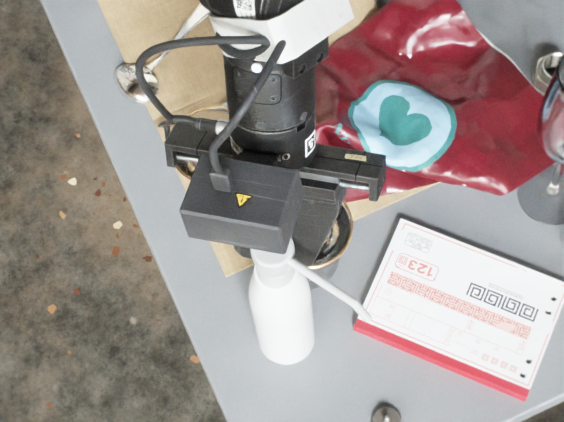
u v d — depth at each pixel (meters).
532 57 1.169
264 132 0.809
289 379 1.054
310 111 0.815
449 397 1.040
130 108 1.169
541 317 1.053
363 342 1.064
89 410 1.801
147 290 1.872
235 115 0.717
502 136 1.120
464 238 1.098
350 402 1.043
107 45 1.198
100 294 1.874
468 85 1.141
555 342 1.055
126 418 1.793
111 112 1.168
